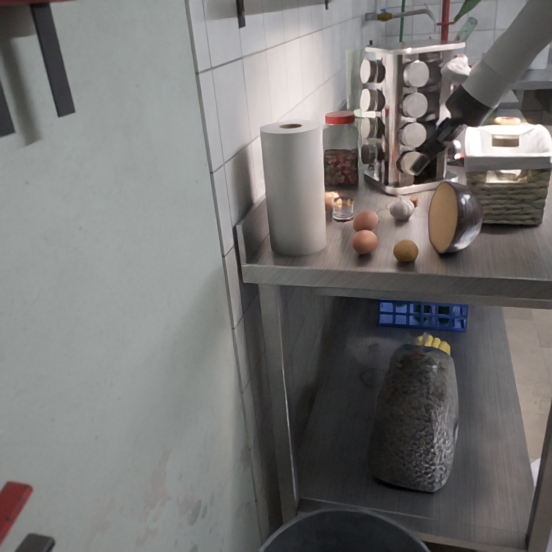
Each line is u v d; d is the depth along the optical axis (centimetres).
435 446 124.3
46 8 45.0
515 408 154.7
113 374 63.3
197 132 82.1
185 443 83.6
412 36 315.7
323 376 173.5
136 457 69.5
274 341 108.3
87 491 59.7
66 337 54.8
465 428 149.1
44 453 52.6
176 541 82.0
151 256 70.3
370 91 126.6
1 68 45.1
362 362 178.6
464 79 92.3
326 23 166.6
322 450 145.5
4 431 47.4
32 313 50.0
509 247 97.7
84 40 55.3
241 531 112.5
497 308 202.6
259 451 119.9
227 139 92.4
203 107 82.5
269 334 107.8
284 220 98.2
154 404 73.3
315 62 154.6
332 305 203.2
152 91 68.8
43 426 52.2
